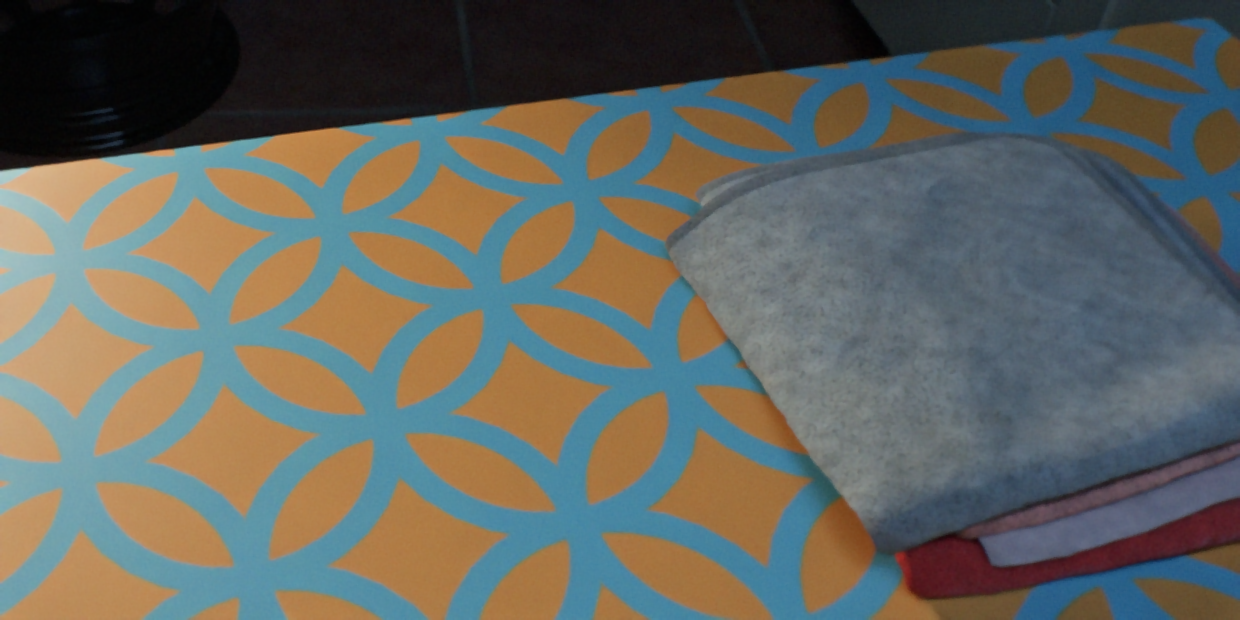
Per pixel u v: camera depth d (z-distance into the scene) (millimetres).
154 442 364
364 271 414
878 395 342
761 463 354
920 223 385
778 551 333
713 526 339
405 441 363
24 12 1994
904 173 404
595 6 2008
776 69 1877
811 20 1971
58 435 366
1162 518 321
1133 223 384
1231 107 473
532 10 2001
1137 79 487
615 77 1865
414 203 439
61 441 364
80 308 404
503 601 324
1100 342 348
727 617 319
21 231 431
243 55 1921
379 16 1995
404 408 372
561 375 380
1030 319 355
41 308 404
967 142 418
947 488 316
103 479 354
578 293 405
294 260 419
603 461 356
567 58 1903
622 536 338
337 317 399
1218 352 341
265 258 420
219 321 399
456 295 406
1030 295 362
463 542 337
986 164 406
